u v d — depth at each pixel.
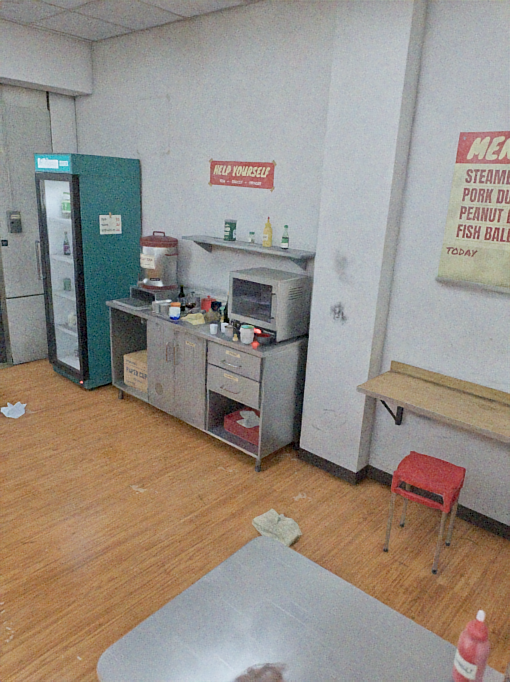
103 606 2.192
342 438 3.198
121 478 3.132
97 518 2.754
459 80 2.487
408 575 2.465
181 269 4.157
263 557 1.481
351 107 2.731
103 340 4.344
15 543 2.536
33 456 3.322
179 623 1.245
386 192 2.691
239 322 3.317
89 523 2.711
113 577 2.354
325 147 2.883
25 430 3.651
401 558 2.577
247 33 3.273
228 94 3.475
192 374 3.454
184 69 3.706
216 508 2.893
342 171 2.840
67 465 3.241
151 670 1.122
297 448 3.580
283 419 3.301
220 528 2.727
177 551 2.541
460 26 2.438
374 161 2.703
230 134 3.531
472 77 2.446
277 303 3.047
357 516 2.890
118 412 4.009
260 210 3.482
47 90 4.464
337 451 3.245
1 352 4.866
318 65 2.980
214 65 3.509
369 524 2.826
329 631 1.245
